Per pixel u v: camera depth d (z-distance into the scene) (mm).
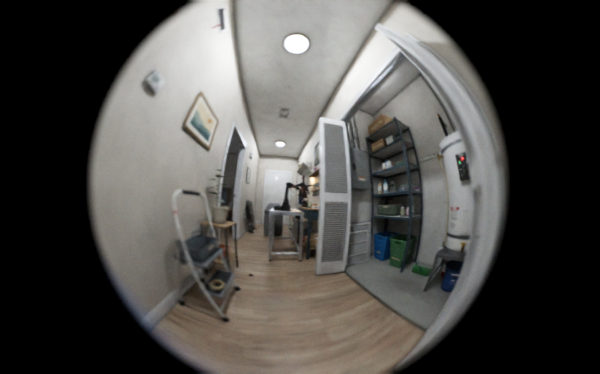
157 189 403
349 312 519
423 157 1041
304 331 382
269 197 4540
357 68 928
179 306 248
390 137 1373
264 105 2050
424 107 837
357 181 1555
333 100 1703
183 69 300
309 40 753
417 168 1092
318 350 213
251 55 931
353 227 1498
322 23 479
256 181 4464
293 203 4679
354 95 1112
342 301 669
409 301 373
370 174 1751
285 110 2205
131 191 189
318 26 530
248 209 2925
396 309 368
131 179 189
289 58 1053
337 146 1421
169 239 465
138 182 242
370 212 1653
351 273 1125
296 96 1830
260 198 4467
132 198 195
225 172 4326
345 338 276
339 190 1340
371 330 277
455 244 291
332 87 1546
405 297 444
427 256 762
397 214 1261
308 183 3081
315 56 1002
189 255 450
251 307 567
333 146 1403
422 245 902
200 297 464
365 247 1443
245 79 1355
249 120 2423
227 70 859
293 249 2025
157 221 381
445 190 700
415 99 945
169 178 518
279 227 2861
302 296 783
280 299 725
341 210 1294
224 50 583
